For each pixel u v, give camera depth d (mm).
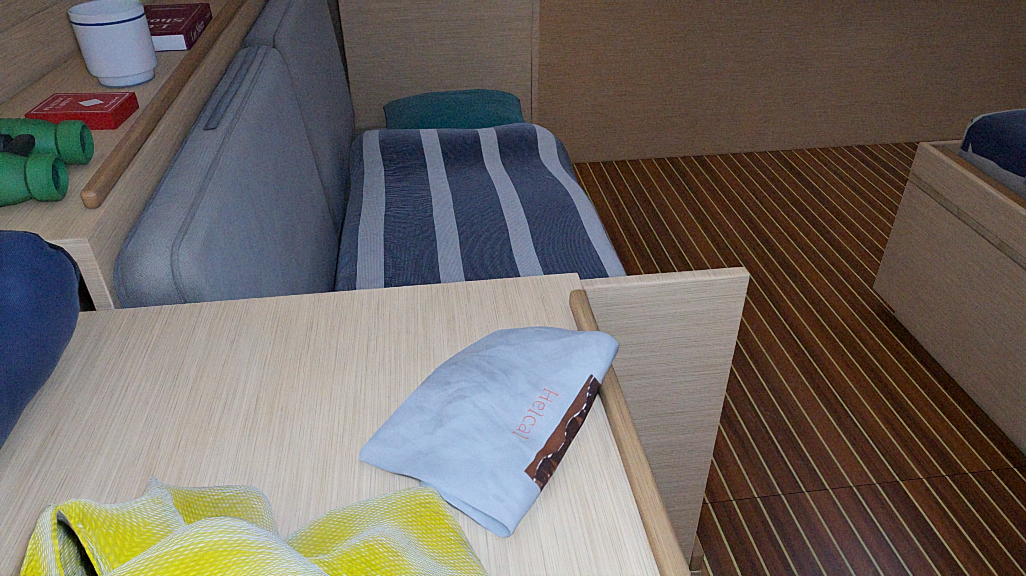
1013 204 1490
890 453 1574
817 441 1604
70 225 625
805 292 2072
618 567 418
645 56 2587
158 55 1018
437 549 393
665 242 2301
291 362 568
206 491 416
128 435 505
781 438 1612
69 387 546
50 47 964
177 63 988
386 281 1066
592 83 2617
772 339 1898
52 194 642
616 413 495
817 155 2830
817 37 2633
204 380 551
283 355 575
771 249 2263
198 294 668
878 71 2739
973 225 1599
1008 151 1558
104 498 460
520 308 624
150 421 516
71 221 631
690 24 2545
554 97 2627
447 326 604
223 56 1084
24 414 522
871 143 2908
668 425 804
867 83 2760
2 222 630
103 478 474
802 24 2598
